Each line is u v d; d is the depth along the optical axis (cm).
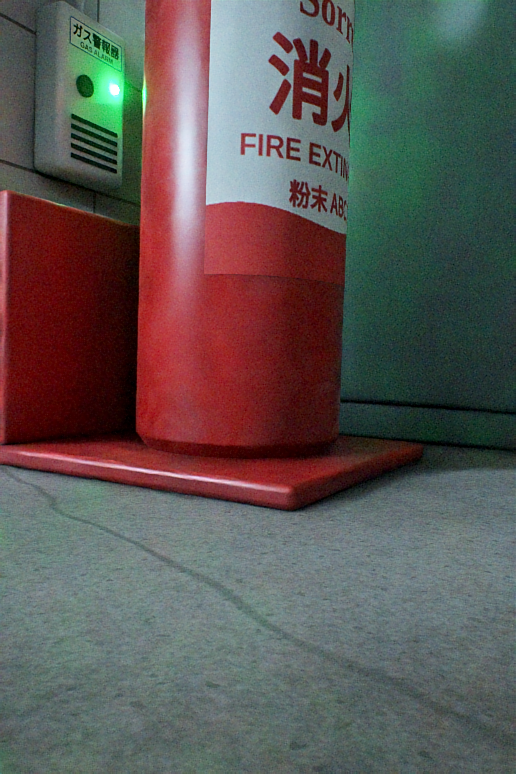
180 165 36.1
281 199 35.6
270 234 35.5
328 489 32.2
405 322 55.8
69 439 42.0
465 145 52.8
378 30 55.9
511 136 51.0
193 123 35.7
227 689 13.5
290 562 22.0
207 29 35.2
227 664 14.6
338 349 39.7
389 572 21.3
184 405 36.3
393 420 56.7
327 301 37.9
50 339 40.8
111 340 45.5
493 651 15.7
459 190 53.1
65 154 47.9
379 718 12.6
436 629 16.9
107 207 55.8
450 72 53.1
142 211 39.5
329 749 11.6
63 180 51.5
